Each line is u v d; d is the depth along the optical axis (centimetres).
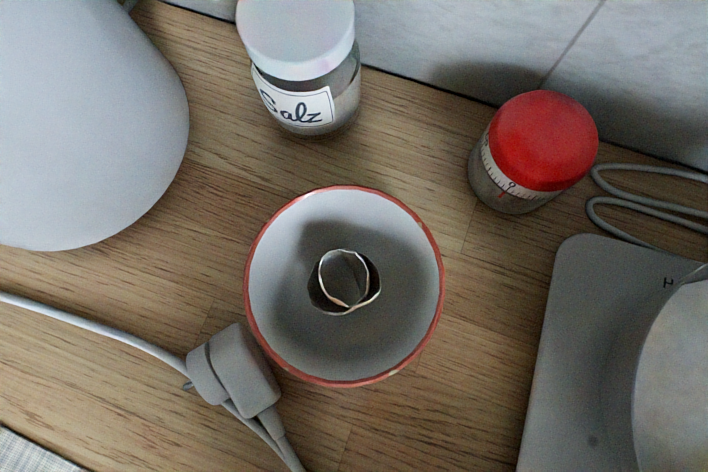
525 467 21.9
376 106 28.5
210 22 30.1
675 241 26.3
